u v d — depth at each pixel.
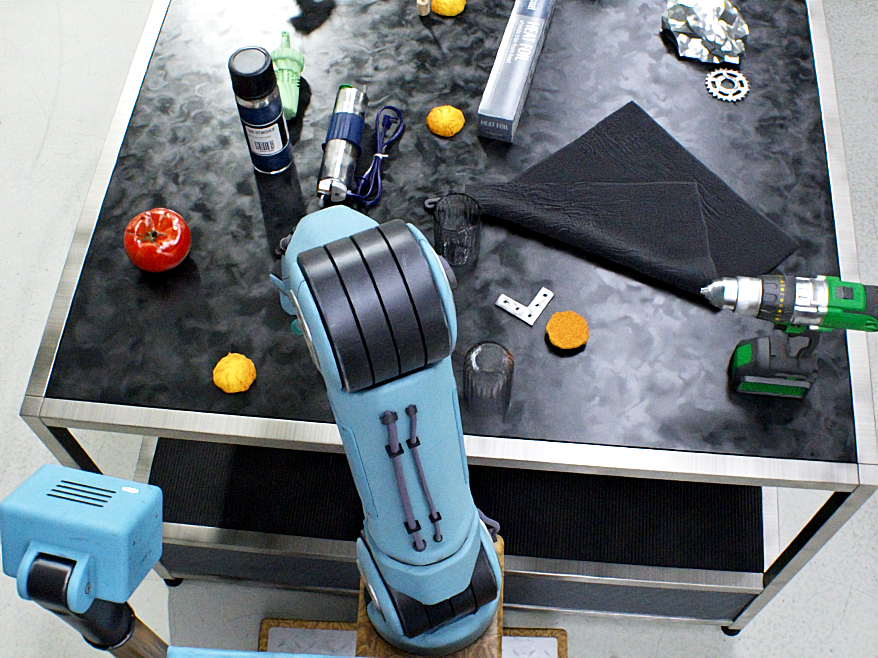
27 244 2.539
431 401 0.787
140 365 1.447
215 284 1.509
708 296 1.259
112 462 2.259
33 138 2.704
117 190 1.594
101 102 2.759
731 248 1.525
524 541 1.836
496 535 1.214
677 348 1.451
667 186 1.571
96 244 1.546
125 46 2.857
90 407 1.416
